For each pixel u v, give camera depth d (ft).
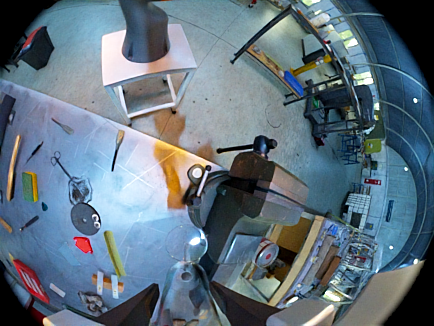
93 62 2.551
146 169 1.193
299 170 6.546
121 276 1.080
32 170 0.625
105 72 1.245
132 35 0.958
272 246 1.338
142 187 1.186
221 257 0.889
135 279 1.148
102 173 1.024
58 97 2.199
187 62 1.703
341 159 10.288
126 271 1.110
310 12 5.779
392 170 12.134
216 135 4.485
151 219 1.230
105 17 2.092
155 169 1.226
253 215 0.719
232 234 0.908
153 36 1.073
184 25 3.600
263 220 0.742
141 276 1.180
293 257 6.131
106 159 1.034
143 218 1.198
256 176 0.822
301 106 6.539
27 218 0.540
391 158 12.645
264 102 5.287
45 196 0.723
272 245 1.327
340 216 11.808
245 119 4.916
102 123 0.988
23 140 0.514
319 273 2.751
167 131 3.857
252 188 1.029
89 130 0.938
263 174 0.774
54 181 0.786
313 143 7.170
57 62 1.762
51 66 1.655
